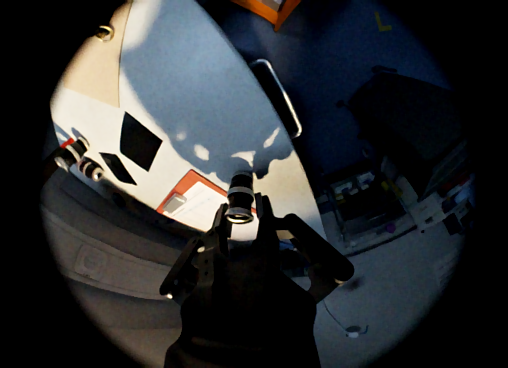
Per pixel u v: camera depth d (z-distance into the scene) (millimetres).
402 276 496
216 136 105
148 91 64
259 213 99
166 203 183
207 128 99
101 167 121
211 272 58
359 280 769
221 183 158
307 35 425
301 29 398
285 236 86
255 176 149
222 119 93
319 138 1053
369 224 721
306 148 1150
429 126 192
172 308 251
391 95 368
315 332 619
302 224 75
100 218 194
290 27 397
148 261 254
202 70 61
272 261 78
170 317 221
